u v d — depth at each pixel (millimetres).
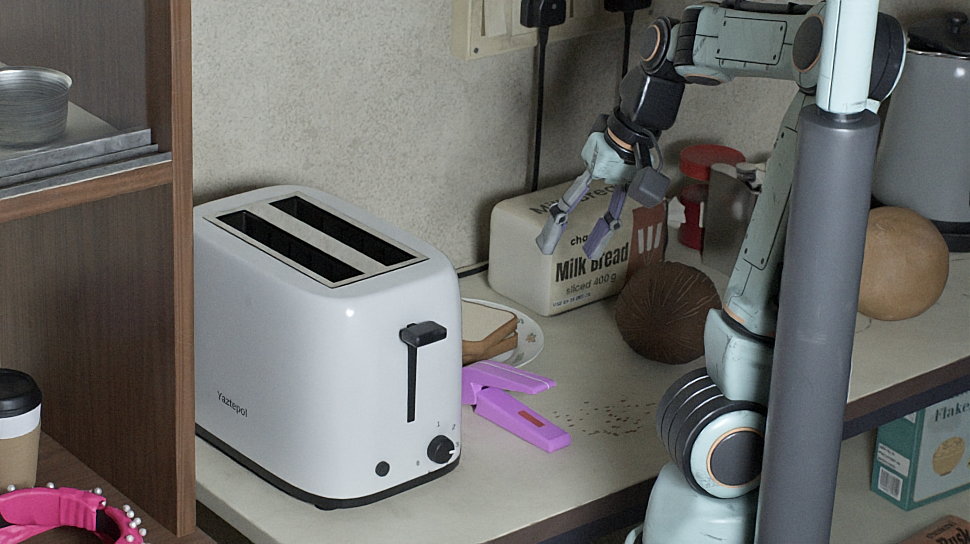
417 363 1856
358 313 1807
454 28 2233
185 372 1760
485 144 2320
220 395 1926
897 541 2558
